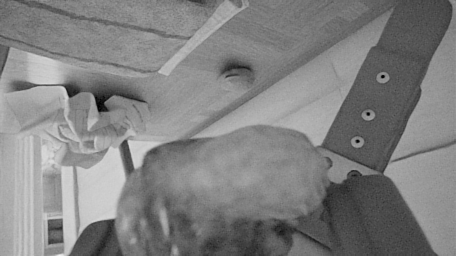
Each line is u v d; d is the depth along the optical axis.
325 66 0.441
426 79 0.346
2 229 1.585
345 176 0.122
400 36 0.132
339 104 0.418
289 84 0.485
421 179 0.342
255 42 0.356
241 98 0.491
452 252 0.321
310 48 0.389
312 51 0.402
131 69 0.287
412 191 0.348
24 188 1.484
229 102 0.489
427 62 0.123
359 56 0.406
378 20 0.390
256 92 0.481
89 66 0.278
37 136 1.378
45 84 0.357
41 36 0.237
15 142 1.663
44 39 0.240
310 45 0.382
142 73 0.294
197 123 0.543
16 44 0.251
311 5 0.316
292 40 0.366
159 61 0.281
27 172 1.412
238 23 0.321
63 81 0.358
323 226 0.118
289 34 0.354
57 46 0.249
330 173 0.125
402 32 0.132
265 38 0.353
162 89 0.415
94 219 1.025
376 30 0.391
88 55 0.263
